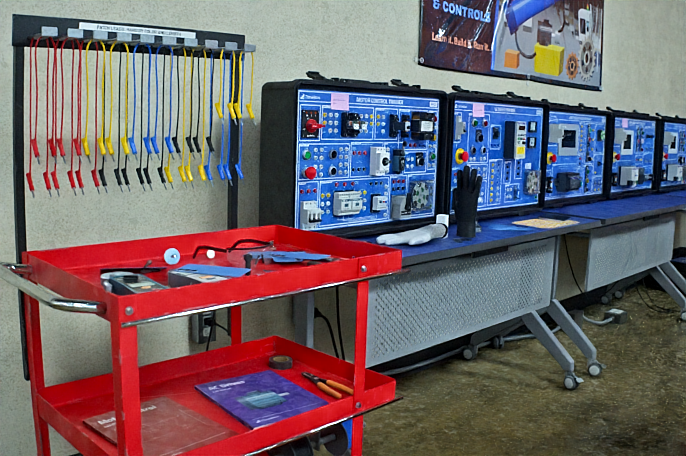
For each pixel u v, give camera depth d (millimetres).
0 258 1831
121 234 2094
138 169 1567
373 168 2313
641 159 4094
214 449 1276
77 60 1920
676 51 5165
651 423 2631
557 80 3828
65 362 2004
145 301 1139
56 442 2005
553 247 2952
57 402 1504
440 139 2573
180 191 2226
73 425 1305
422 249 2161
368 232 2321
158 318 1151
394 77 2874
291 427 1411
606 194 3738
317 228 2189
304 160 2117
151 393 1618
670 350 3542
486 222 2785
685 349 3556
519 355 3467
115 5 1978
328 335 2786
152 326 2210
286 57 2462
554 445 2459
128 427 1136
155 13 2076
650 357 3433
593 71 4144
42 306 1935
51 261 1462
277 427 1384
